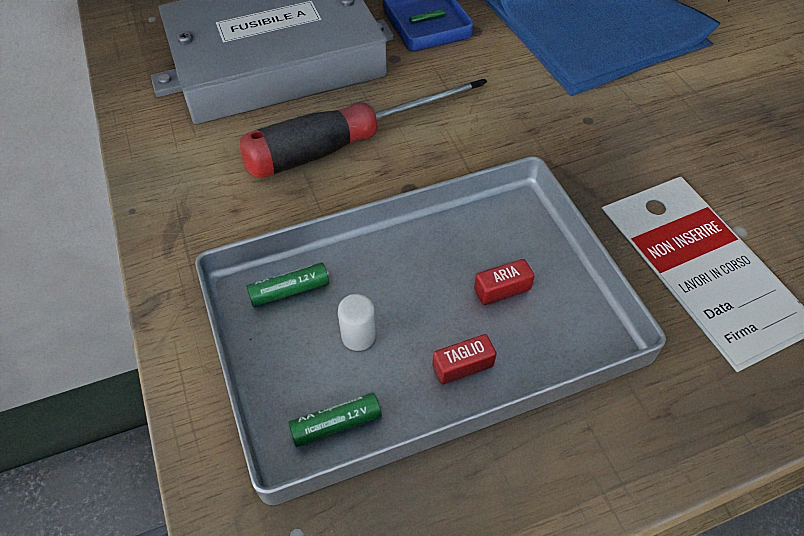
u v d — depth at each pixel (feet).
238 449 1.215
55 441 3.957
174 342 1.344
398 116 1.723
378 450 1.128
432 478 1.182
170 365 1.314
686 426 1.233
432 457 1.204
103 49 1.898
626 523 1.134
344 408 1.196
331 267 1.437
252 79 1.663
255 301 1.346
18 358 3.257
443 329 1.346
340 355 1.314
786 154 1.639
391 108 1.674
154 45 1.905
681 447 1.210
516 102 1.751
